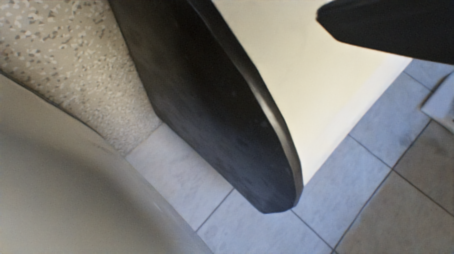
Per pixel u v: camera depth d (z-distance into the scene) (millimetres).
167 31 148
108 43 208
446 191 428
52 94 204
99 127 281
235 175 284
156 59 194
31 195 77
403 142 445
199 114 217
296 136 163
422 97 471
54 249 69
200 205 386
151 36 170
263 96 133
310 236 389
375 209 410
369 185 419
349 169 423
